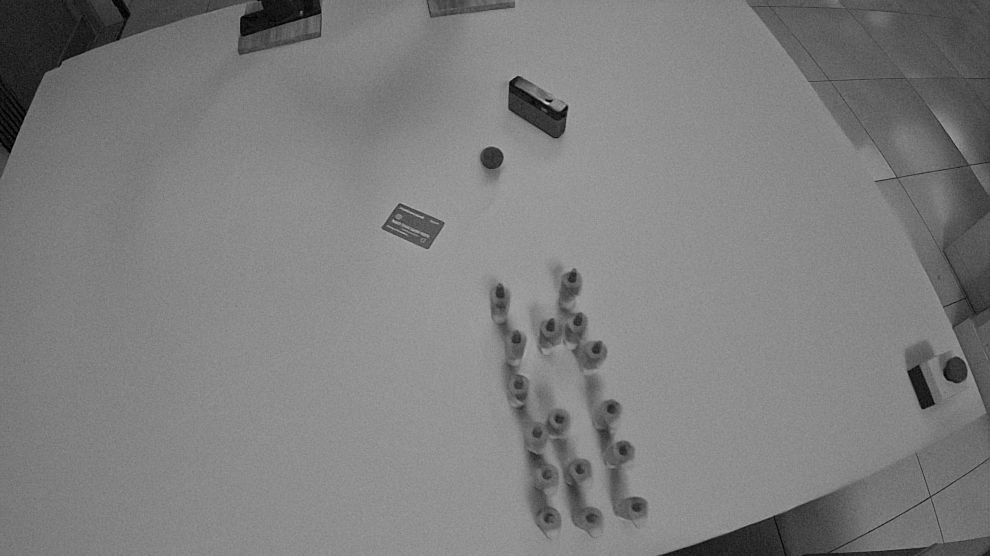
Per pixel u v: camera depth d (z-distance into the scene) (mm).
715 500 616
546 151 879
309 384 690
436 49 1008
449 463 643
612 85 960
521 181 849
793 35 2337
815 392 680
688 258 783
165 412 664
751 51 1029
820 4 2510
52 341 709
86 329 721
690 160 875
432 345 718
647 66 990
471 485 631
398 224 807
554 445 654
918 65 2310
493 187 843
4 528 556
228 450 643
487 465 643
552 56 998
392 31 1040
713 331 727
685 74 982
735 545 1284
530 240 797
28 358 692
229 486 620
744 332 725
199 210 827
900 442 638
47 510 580
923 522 1264
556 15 1066
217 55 1025
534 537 600
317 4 1056
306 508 612
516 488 629
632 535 599
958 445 1371
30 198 852
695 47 1025
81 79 1021
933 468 1344
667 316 738
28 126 956
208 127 919
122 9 2426
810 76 2186
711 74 985
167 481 618
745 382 690
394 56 1000
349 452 648
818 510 1315
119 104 966
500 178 852
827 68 2225
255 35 1026
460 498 623
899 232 811
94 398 668
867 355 704
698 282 764
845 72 2220
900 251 792
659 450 649
